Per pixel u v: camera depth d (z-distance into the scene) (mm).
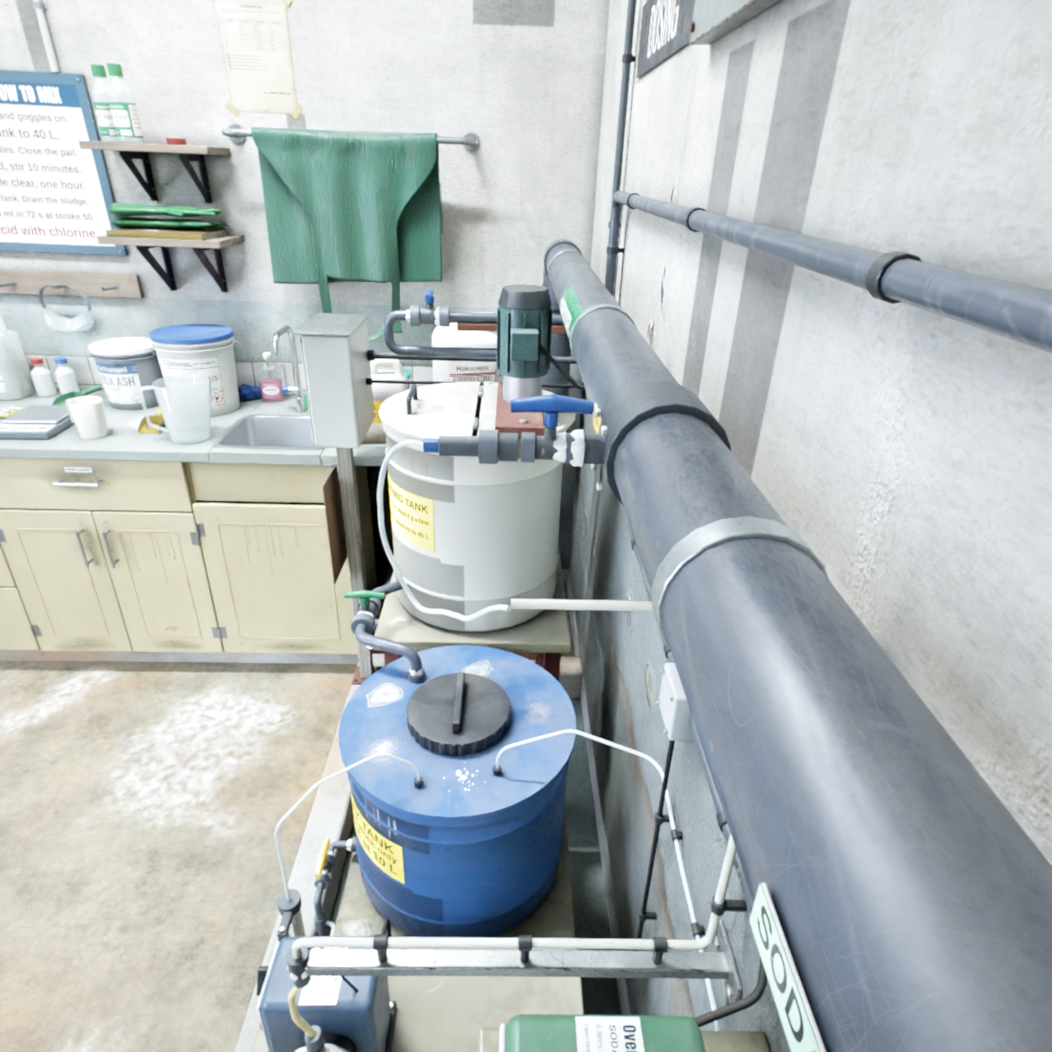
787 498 687
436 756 1293
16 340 2460
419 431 1477
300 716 2342
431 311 1762
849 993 224
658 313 1302
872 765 273
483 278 2459
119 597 2360
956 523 431
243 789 2069
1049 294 320
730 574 410
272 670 2549
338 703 2402
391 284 2467
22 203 2329
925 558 462
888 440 509
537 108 2220
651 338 1349
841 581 575
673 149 1211
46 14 2107
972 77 429
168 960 1633
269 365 2508
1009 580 386
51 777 2098
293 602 2376
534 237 2397
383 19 2112
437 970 820
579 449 700
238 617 2403
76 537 2206
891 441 505
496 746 1318
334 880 1744
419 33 2128
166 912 1734
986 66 417
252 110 2218
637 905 1403
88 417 2135
